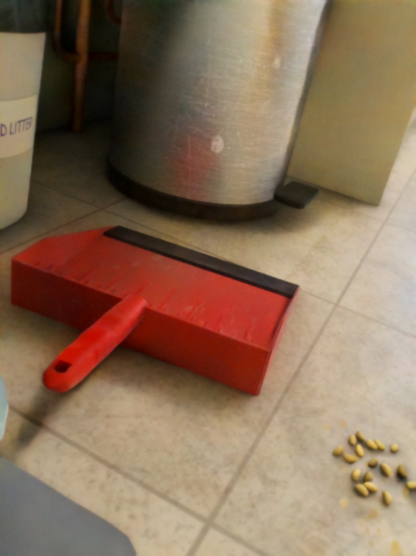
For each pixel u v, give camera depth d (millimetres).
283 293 600
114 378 435
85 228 655
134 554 307
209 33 636
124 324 412
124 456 369
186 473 368
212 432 405
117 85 753
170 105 684
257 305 571
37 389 408
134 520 329
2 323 467
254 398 448
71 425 384
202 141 697
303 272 670
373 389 491
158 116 697
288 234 765
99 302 461
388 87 881
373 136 919
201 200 736
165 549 317
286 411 442
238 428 414
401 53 855
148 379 442
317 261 706
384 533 357
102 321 406
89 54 935
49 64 909
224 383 455
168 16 643
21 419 380
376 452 422
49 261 535
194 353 452
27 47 526
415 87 864
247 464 385
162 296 549
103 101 1081
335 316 592
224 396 443
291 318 570
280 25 646
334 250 749
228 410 429
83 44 908
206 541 327
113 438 381
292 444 411
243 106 682
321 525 353
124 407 409
